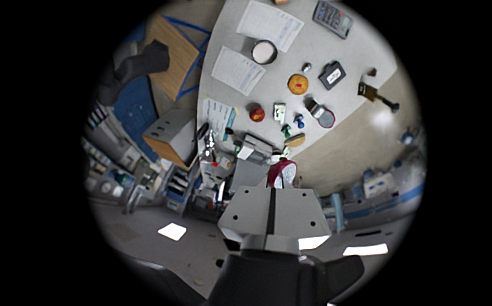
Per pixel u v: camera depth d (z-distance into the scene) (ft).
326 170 6.755
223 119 1.614
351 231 6.718
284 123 1.498
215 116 1.573
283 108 1.207
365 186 5.490
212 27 1.116
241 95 1.213
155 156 5.226
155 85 2.562
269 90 1.098
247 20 0.371
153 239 2.287
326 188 10.772
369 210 5.722
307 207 0.299
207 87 1.123
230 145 2.212
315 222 0.225
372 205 5.518
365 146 3.645
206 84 1.082
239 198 0.398
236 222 0.273
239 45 0.641
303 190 0.402
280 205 0.338
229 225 0.259
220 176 4.280
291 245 0.165
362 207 7.248
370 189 4.775
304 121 1.379
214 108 1.434
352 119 2.809
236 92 1.180
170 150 2.788
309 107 1.093
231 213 0.313
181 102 3.609
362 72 0.432
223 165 2.790
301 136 1.564
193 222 10.920
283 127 1.569
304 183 9.634
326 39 0.362
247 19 0.360
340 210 8.233
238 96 1.230
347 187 10.276
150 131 2.584
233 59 0.790
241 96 1.226
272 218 0.262
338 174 7.088
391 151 2.754
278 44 0.586
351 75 0.556
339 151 4.667
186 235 5.595
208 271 2.142
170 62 0.719
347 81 0.648
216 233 9.712
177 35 0.391
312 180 8.743
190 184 13.696
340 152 4.713
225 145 2.241
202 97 1.263
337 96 0.876
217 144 2.264
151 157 4.724
